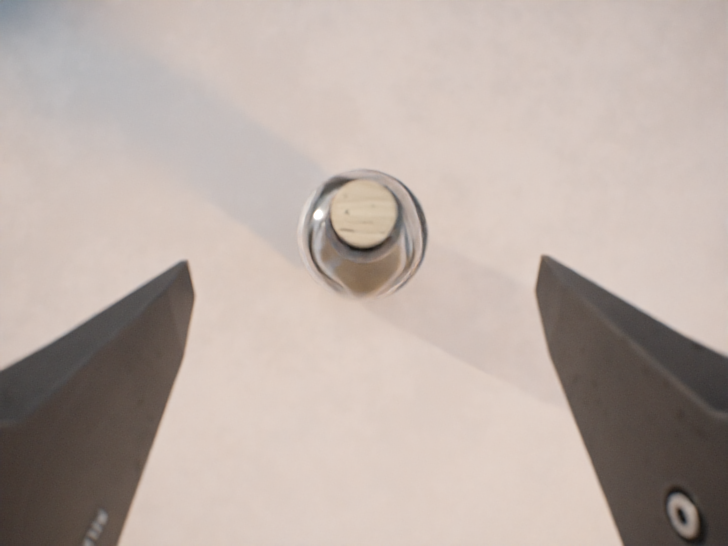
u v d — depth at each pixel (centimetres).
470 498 22.6
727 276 23.3
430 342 23.0
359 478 22.6
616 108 23.7
